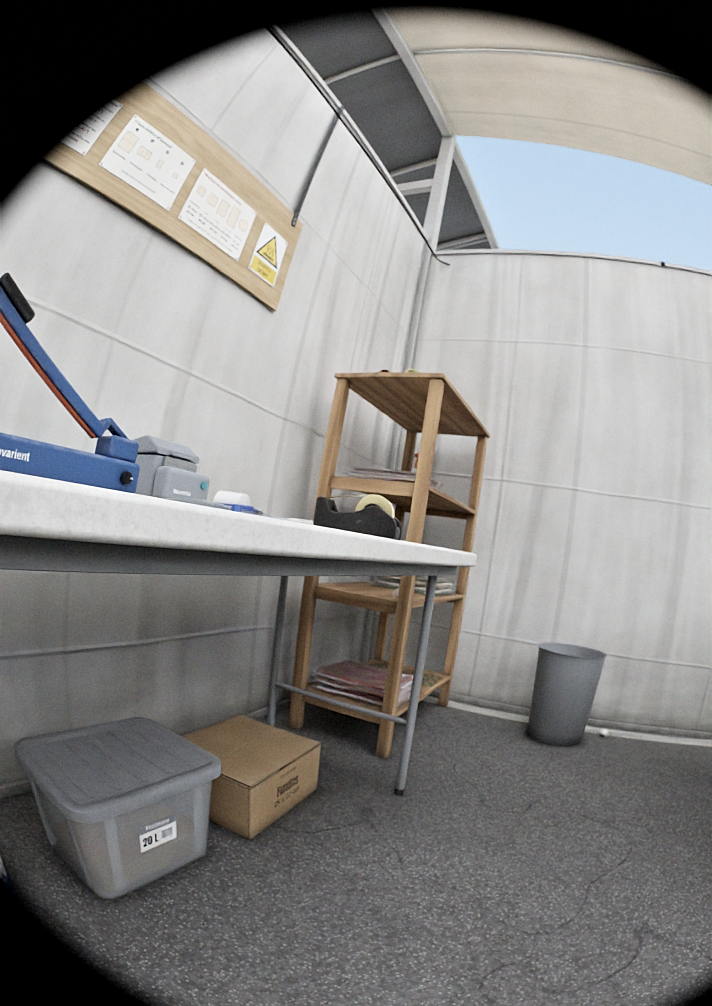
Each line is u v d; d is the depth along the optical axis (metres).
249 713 1.707
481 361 2.510
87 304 0.842
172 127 0.808
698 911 0.701
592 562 2.267
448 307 2.588
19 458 0.495
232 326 1.349
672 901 0.767
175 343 1.150
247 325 1.414
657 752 1.816
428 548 1.010
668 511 2.159
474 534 2.334
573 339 2.345
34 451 0.520
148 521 0.346
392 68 1.984
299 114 1.273
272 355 1.575
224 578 1.527
